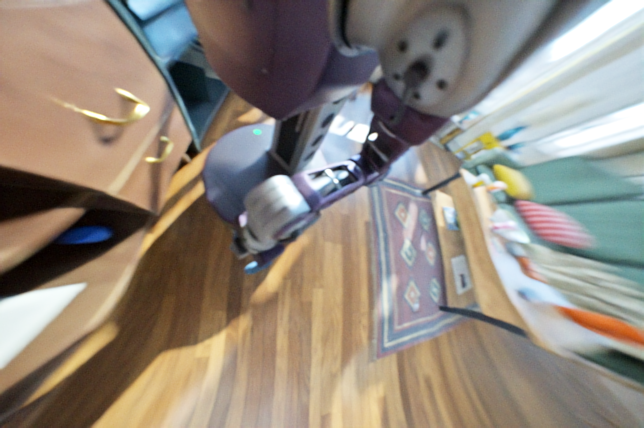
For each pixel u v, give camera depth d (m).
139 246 0.427
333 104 0.369
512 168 1.513
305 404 0.540
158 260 0.551
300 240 0.816
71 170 0.259
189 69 0.630
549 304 0.734
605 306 0.908
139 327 0.462
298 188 0.213
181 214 0.651
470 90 0.076
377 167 0.339
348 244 0.903
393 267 0.949
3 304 0.334
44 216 0.269
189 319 0.521
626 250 1.121
